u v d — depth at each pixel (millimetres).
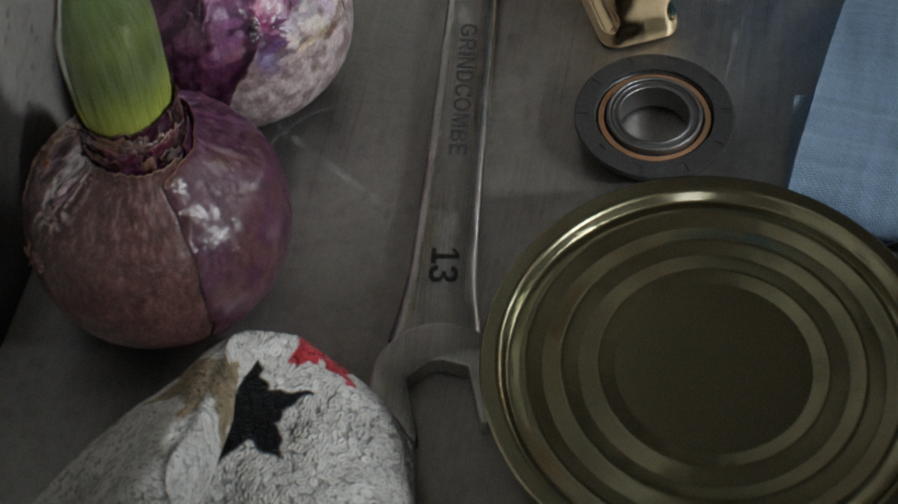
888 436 372
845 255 400
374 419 392
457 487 397
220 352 390
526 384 380
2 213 427
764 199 409
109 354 419
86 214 384
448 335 415
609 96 458
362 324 424
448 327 416
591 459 369
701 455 370
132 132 376
